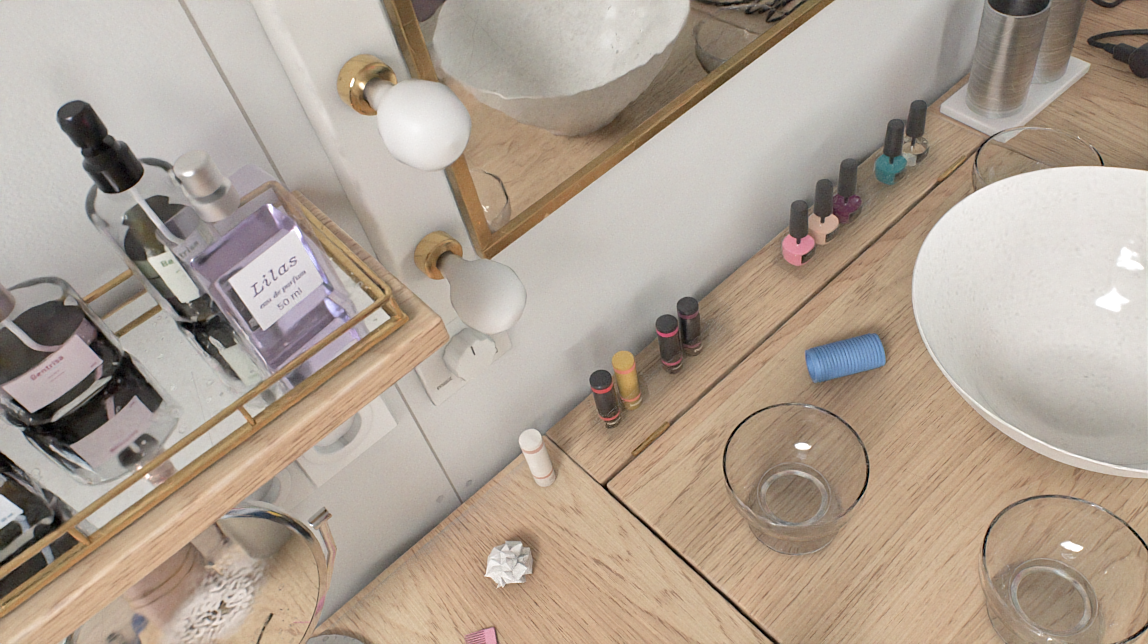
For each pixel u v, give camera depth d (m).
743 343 0.873
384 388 0.457
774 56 0.802
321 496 0.704
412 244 0.588
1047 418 0.763
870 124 0.989
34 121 0.429
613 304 0.836
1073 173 0.771
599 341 0.853
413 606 0.763
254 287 0.413
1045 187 0.778
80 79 0.432
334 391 0.440
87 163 0.404
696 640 0.708
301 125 0.524
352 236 0.591
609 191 0.745
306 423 0.434
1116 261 0.783
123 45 0.437
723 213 0.882
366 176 0.535
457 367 0.690
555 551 0.773
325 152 0.538
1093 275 0.792
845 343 0.818
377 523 0.769
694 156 0.800
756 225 0.937
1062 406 0.767
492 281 0.550
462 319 0.561
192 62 0.463
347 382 0.442
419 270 0.604
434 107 0.445
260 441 0.429
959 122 1.008
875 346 0.811
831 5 0.820
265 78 0.494
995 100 0.969
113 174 0.404
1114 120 0.972
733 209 0.890
